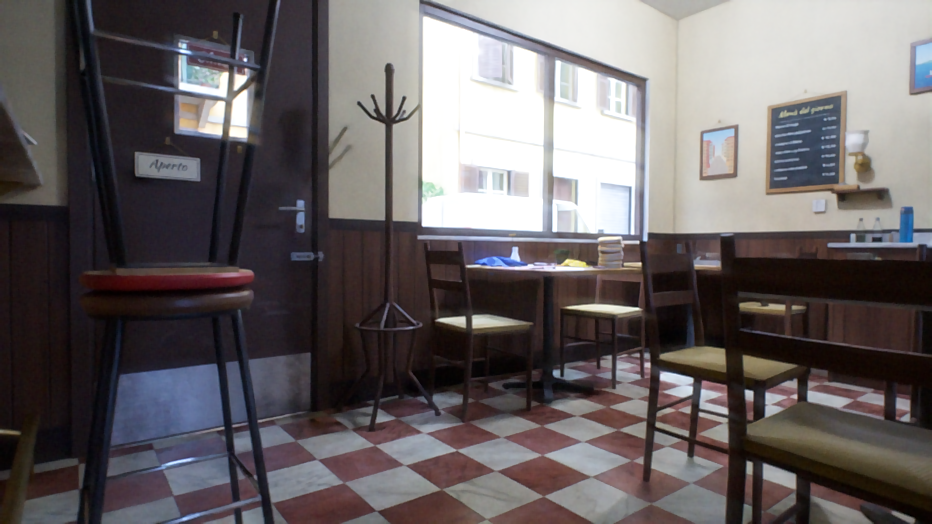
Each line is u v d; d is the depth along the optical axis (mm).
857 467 931
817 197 3762
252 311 2463
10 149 1213
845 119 3611
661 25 4466
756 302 4106
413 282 3007
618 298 4197
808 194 3808
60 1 2000
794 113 3866
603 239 2960
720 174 4304
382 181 2867
